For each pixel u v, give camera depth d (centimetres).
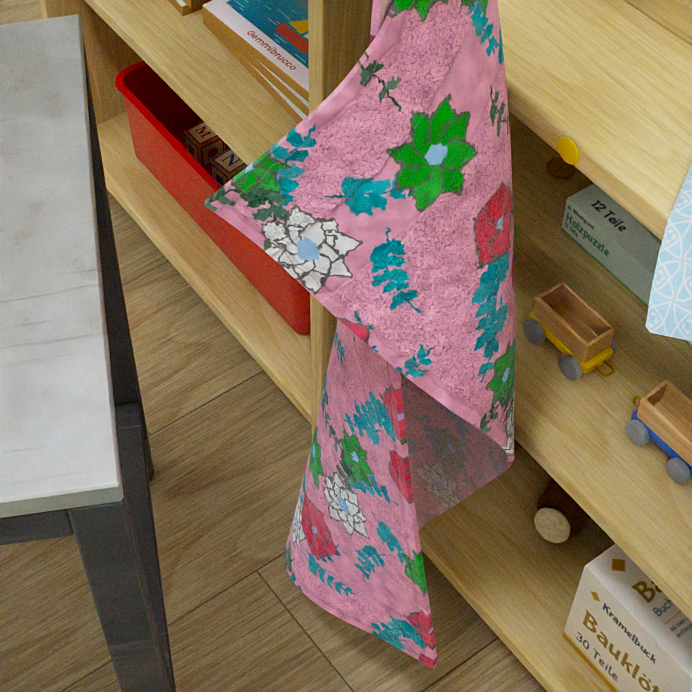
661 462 91.6
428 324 75.3
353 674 115.7
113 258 102.9
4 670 114.9
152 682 82.4
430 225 71.2
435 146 68.1
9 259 74.1
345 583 103.1
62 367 69.4
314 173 68.2
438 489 110.1
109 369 70.0
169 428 131.6
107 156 147.4
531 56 74.7
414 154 68.0
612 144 70.3
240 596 120.3
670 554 87.0
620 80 73.6
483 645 117.7
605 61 74.6
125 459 113.2
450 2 63.6
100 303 72.2
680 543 87.5
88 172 78.5
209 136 144.1
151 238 141.2
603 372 94.6
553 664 110.5
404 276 73.0
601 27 76.6
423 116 66.7
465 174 70.1
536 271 102.3
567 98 72.5
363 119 65.8
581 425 93.4
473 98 67.7
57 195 77.2
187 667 115.7
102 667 115.5
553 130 71.7
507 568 116.3
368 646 117.5
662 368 96.7
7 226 75.6
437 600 120.5
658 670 100.5
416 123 66.8
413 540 90.7
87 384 68.8
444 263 73.1
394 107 65.7
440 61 65.2
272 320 133.2
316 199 69.5
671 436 89.4
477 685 115.3
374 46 62.9
